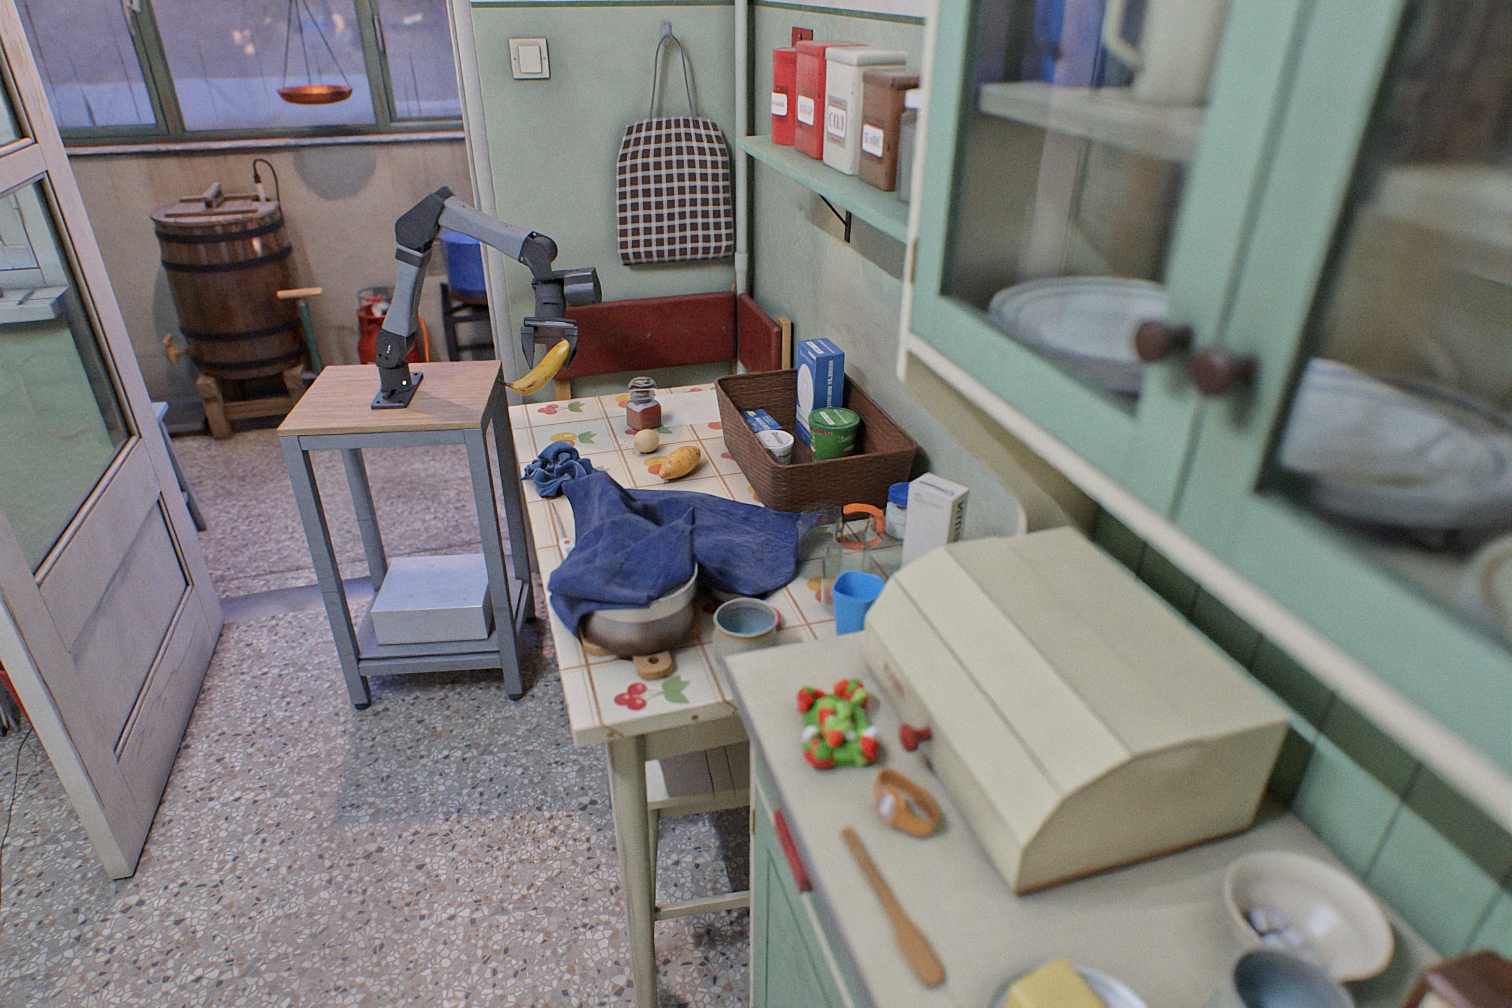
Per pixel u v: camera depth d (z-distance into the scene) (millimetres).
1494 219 421
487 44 2055
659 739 1300
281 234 3468
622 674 1271
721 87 2238
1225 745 817
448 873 1890
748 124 2297
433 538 2994
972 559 1039
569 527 1604
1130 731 806
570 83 2139
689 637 1330
